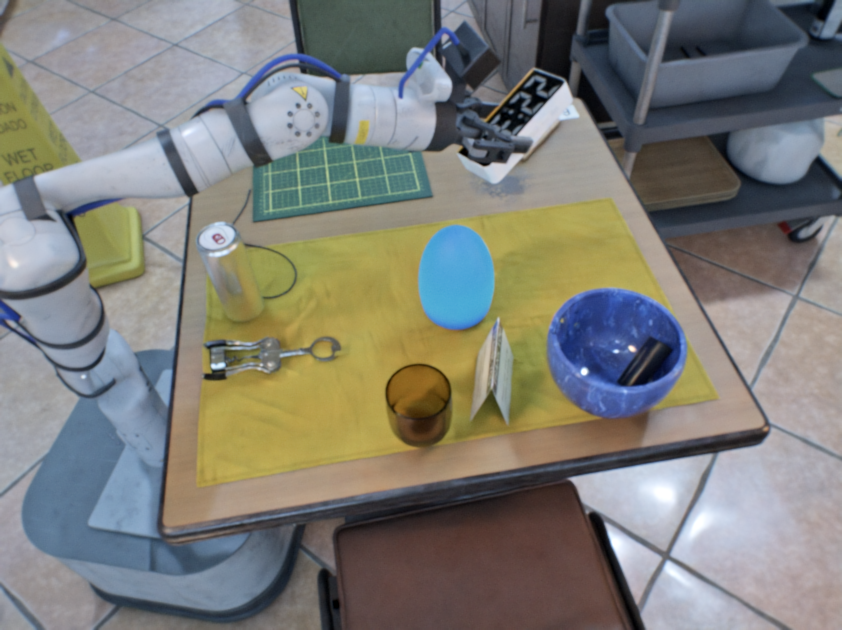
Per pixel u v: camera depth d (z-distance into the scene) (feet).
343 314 3.027
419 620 2.946
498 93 8.333
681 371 2.365
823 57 5.495
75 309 2.426
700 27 5.624
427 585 3.029
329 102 2.483
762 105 5.113
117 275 6.469
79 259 2.189
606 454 2.518
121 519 3.877
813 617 4.284
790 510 4.738
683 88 5.021
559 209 3.408
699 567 4.517
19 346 6.076
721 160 6.214
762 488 4.852
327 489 2.483
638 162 6.308
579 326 2.729
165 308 6.285
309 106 2.245
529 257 3.199
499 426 2.614
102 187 2.218
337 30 4.926
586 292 2.596
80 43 9.706
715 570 4.499
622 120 5.016
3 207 2.074
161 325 6.151
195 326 3.029
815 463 4.956
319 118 2.288
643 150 6.421
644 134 4.917
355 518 4.776
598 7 6.214
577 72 6.003
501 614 2.937
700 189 6.017
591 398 2.371
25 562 4.779
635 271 3.105
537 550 3.101
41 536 3.870
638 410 2.393
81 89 8.888
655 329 2.621
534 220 3.364
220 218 3.501
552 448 2.544
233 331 2.995
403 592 3.018
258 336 2.969
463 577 3.045
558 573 3.035
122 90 8.822
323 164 3.737
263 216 3.479
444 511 3.274
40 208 2.094
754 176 6.143
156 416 3.779
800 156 5.832
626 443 2.542
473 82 2.486
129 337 6.078
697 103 5.175
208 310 3.085
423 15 4.872
